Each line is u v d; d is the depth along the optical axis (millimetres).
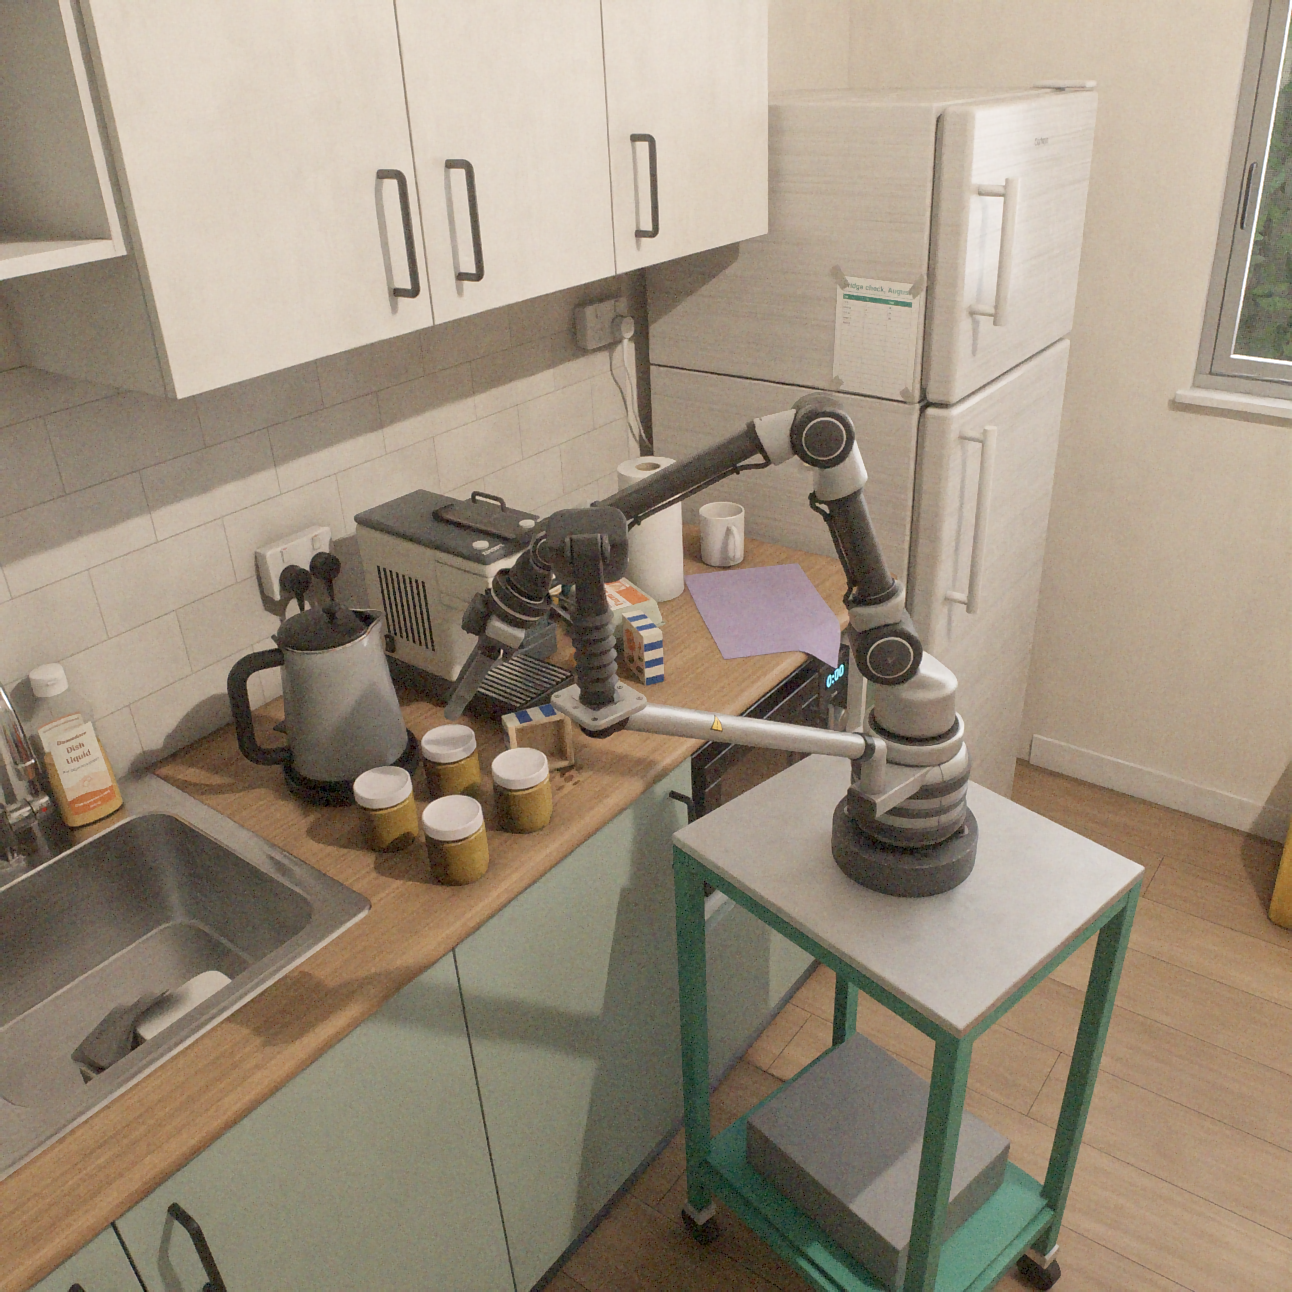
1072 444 2588
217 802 1455
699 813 1729
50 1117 1013
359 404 1671
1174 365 2380
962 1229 1598
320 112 1132
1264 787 2638
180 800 1457
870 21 2464
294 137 1117
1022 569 2349
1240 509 2417
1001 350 1927
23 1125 1006
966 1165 1580
